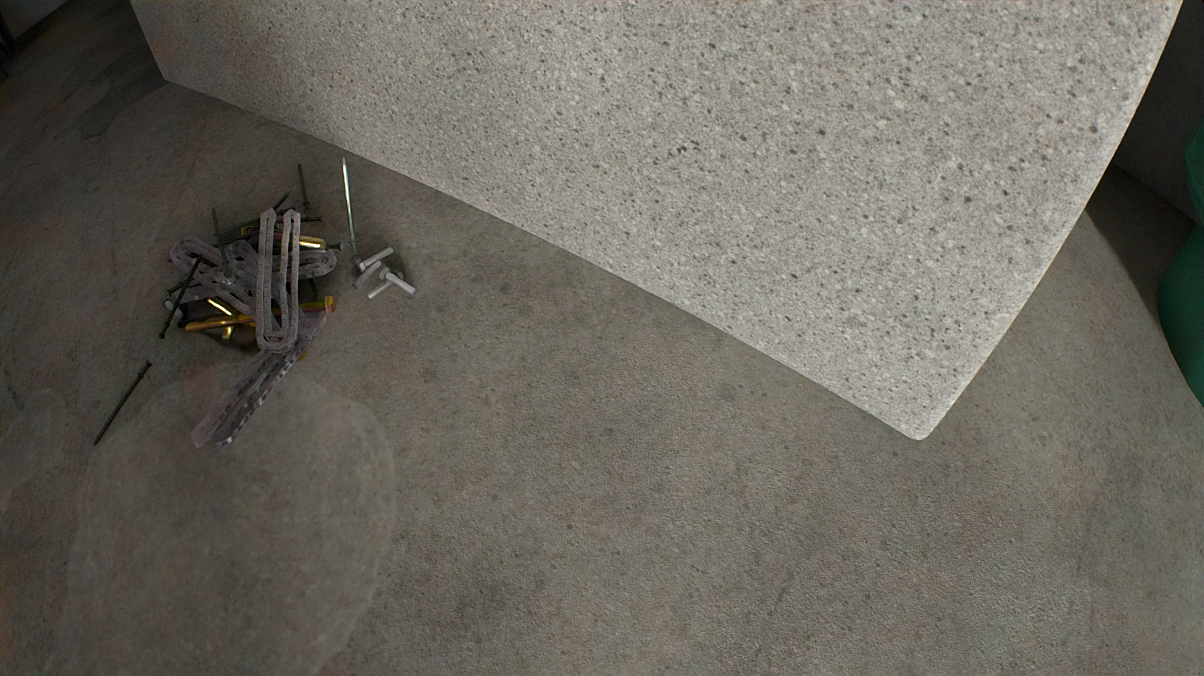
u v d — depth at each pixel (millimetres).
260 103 652
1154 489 375
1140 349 447
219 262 495
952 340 328
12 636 359
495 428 442
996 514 384
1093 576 349
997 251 268
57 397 482
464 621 374
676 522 400
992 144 230
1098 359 444
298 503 419
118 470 438
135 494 426
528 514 409
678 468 420
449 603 380
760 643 356
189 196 616
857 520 392
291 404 461
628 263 477
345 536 405
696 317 483
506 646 365
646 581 382
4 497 427
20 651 353
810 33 251
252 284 477
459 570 391
